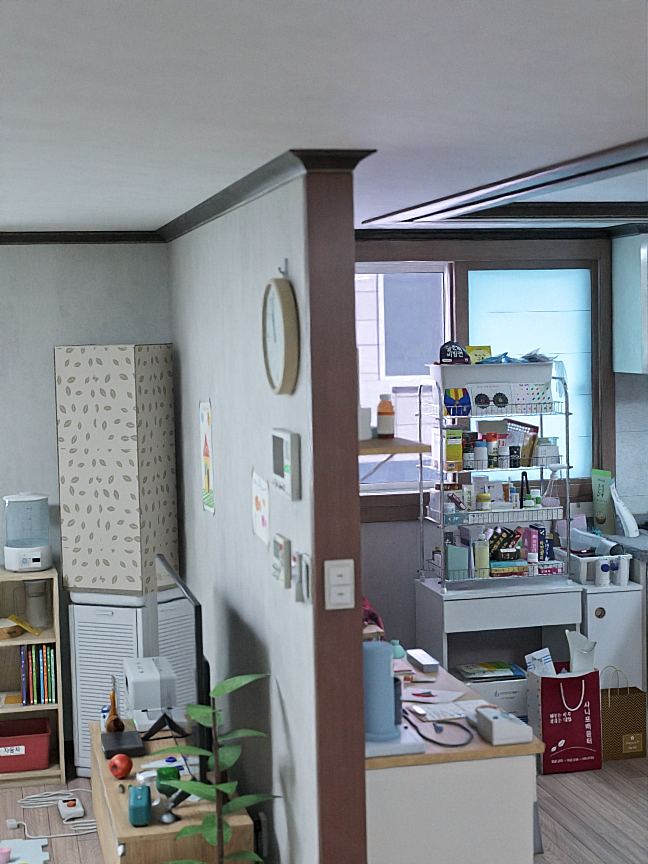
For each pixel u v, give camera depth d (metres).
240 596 4.551
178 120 2.799
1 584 5.909
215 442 4.936
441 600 5.839
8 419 5.931
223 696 4.987
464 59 2.214
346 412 3.415
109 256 5.981
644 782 5.595
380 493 6.385
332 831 3.480
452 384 5.914
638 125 3.023
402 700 4.103
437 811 3.614
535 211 5.575
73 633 5.756
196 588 5.560
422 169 3.802
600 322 6.504
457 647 6.461
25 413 5.946
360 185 4.207
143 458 5.608
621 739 5.885
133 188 4.142
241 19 1.888
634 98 2.648
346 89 2.473
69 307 5.957
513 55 2.189
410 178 4.034
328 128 2.962
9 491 5.953
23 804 5.483
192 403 5.464
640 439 6.589
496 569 5.919
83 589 5.706
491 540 5.993
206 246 4.960
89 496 5.662
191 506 5.608
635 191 5.183
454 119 2.871
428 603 6.018
